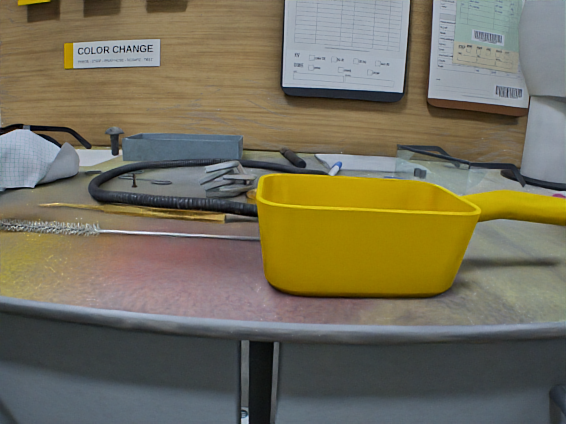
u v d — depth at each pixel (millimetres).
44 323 204
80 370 213
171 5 652
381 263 183
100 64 681
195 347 206
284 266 184
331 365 208
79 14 654
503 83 668
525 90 670
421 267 185
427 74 670
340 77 673
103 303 175
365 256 181
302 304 187
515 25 636
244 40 670
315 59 665
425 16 651
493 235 304
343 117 708
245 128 716
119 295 184
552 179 567
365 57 662
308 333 171
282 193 246
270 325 171
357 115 707
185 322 171
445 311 184
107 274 205
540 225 340
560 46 482
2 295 172
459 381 212
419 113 703
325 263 182
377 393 214
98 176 399
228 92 698
